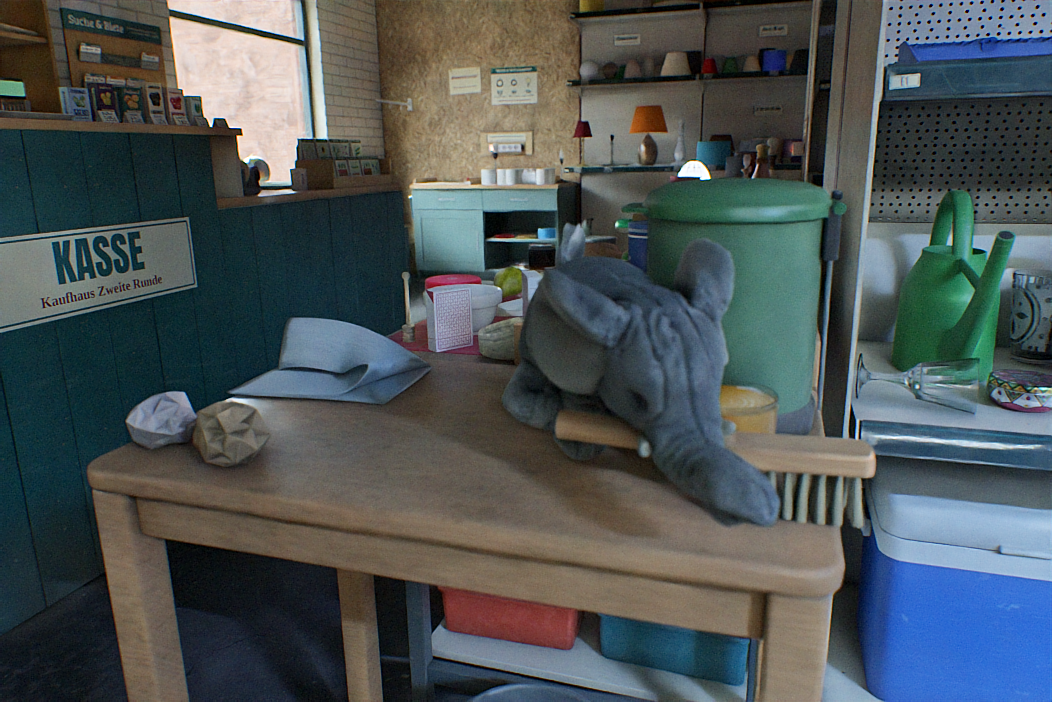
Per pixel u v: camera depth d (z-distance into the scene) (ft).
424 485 2.122
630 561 1.778
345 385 3.008
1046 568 3.462
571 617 4.115
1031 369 3.924
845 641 4.380
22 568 5.620
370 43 21.970
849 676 4.088
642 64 19.461
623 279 1.982
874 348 4.391
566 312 1.761
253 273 7.914
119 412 6.370
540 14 20.674
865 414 3.301
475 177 20.875
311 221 8.845
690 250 1.927
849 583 4.964
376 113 22.519
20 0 11.129
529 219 22.108
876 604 3.836
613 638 4.053
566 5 20.406
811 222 2.248
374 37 22.146
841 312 3.649
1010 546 3.485
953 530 3.555
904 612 3.726
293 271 8.561
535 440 2.443
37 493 5.692
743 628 1.798
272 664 5.206
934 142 4.240
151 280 6.609
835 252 2.304
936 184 4.287
